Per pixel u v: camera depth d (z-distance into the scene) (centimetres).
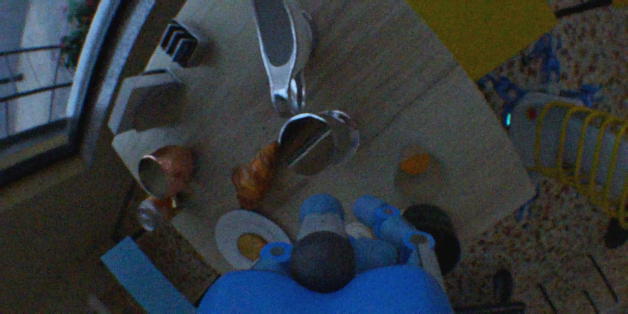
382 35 35.2
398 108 38.1
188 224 58.3
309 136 30.1
